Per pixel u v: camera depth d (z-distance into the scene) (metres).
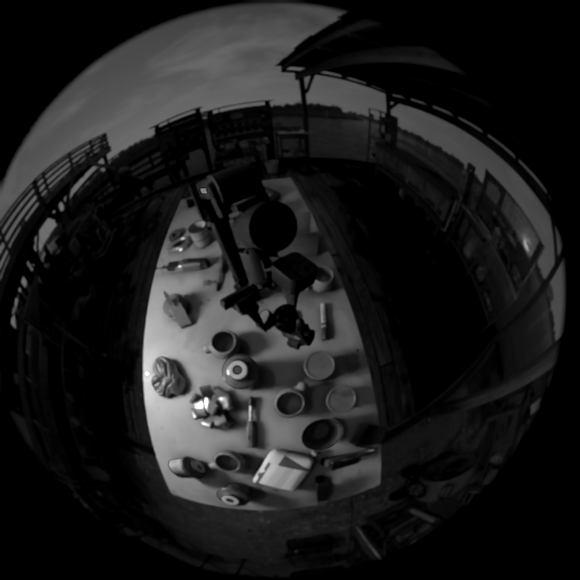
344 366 0.559
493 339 0.985
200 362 0.601
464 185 0.968
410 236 2.046
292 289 0.248
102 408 1.059
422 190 1.857
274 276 0.264
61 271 1.876
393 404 1.091
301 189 2.684
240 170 0.236
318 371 0.494
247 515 0.520
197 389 0.548
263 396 0.532
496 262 0.756
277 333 0.642
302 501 0.270
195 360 0.605
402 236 2.053
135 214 3.046
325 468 0.362
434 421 0.840
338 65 0.508
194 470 0.315
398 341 1.380
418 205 2.133
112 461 0.521
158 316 0.707
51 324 0.652
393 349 1.352
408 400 1.071
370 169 3.287
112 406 1.115
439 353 1.220
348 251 1.941
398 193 2.697
